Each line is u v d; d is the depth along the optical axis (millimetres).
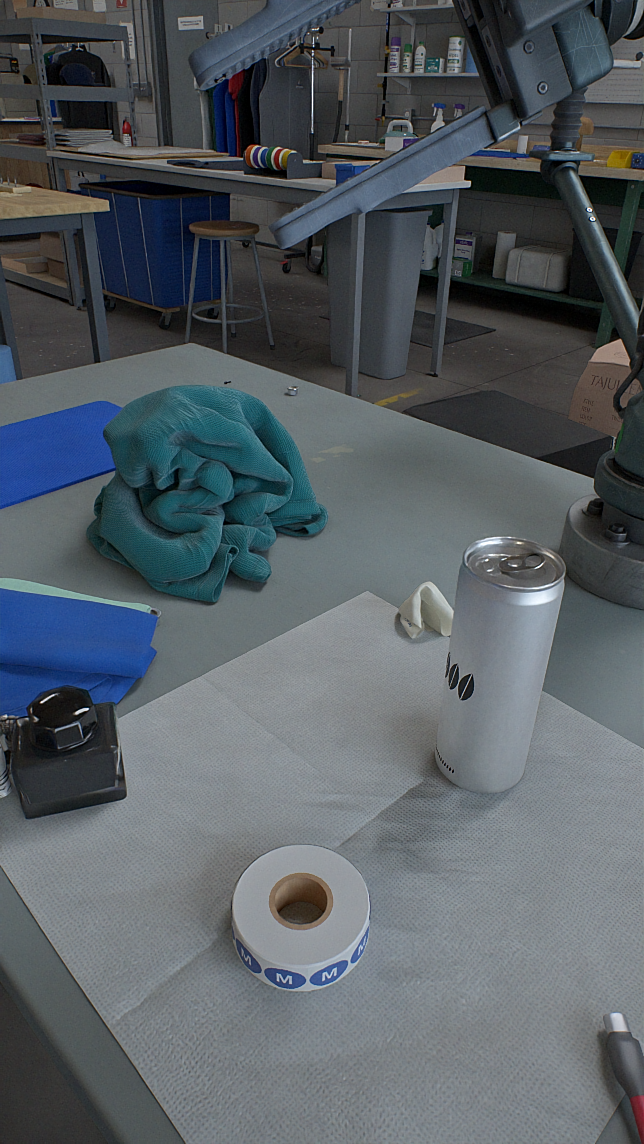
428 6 4856
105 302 4776
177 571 654
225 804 469
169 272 4279
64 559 711
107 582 679
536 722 538
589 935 401
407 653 602
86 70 4520
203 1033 353
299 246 6649
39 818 455
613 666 596
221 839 446
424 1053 348
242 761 499
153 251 4206
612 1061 340
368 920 390
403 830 455
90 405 1051
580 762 506
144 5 6925
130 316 4729
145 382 1154
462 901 416
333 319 3847
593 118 4621
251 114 5810
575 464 1930
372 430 1010
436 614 614
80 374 1179
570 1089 337
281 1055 346
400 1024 359
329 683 568
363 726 530
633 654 610
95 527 729
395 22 5291
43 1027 357
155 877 424
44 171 6950
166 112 7345
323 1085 336
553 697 561
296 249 6206
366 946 392
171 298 4366
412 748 513
